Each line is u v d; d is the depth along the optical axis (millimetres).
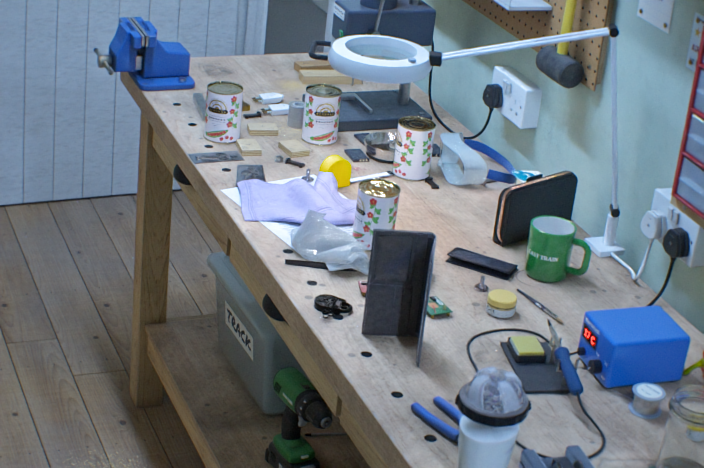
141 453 3511
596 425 2106
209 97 2937
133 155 4784
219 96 2922
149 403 3698
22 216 4626
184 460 3504
